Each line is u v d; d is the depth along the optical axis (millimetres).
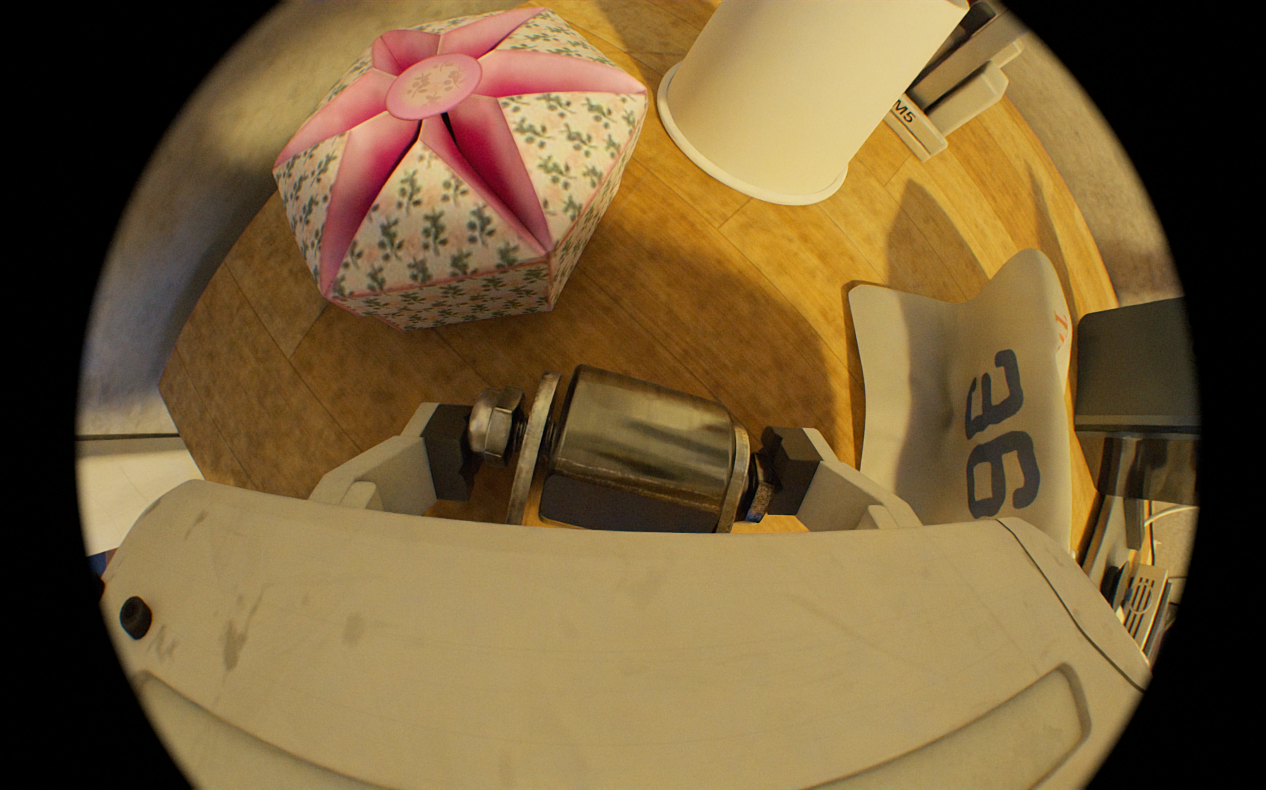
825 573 54
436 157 56
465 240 64
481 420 86
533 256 69
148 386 92
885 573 54
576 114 64
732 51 76
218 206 83
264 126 77
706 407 91
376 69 51
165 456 111
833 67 65
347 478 66
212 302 91
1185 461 81
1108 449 143
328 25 62
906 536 62
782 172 110
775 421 125
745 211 122
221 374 93
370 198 65
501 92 66
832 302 128
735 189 120
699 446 84
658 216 118
